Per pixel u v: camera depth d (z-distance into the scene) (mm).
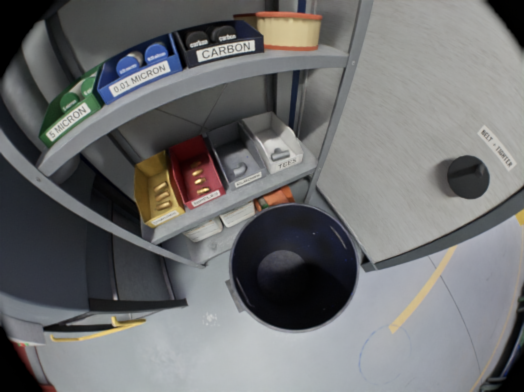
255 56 223
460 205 298
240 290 424
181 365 601
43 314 126
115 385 431
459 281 749
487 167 199
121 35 237
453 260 838
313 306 523
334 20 362
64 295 186
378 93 405
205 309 776
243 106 676
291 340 700
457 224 318
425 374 472
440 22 131
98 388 364
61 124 134
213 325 735
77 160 291
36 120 132
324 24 403
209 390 539
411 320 686
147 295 585
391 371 544
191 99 536
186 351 647
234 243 452
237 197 527
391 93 367
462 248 874
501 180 170
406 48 250
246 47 217
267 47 256
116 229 319
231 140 652
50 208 227
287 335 714
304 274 876
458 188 272
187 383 547
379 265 723
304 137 915
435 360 505
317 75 587
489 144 178
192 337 692
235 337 707
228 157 611
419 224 455
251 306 408
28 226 143
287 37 231
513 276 592
